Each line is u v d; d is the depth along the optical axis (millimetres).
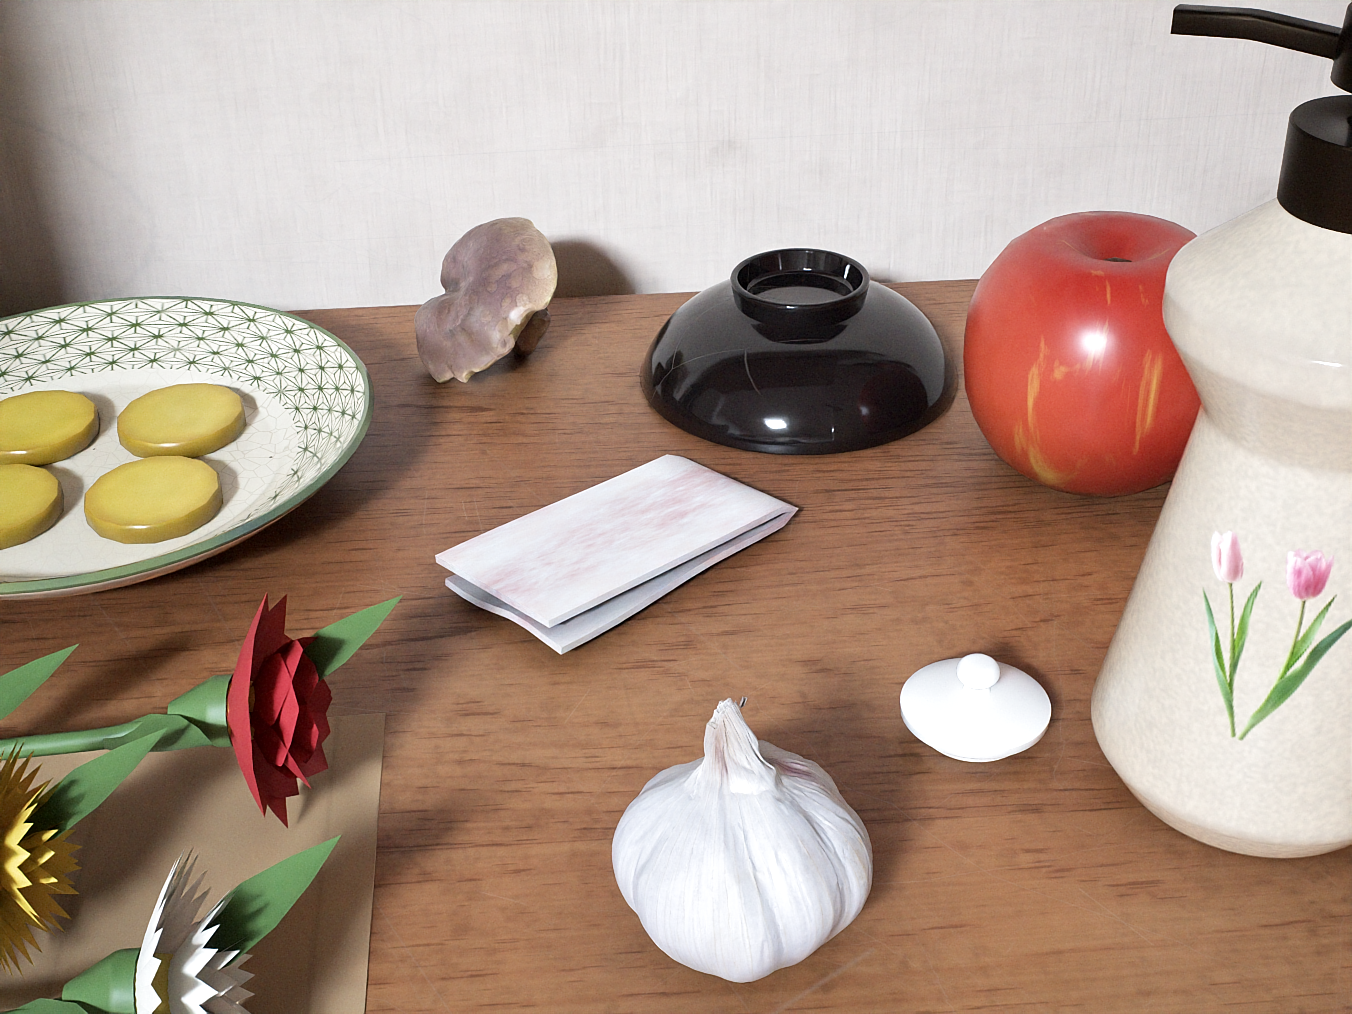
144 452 509
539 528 474
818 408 518
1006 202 633
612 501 487
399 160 610
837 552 477
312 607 460
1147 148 625
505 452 526
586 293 642
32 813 353
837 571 470
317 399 525
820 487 506
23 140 597
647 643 444
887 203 630
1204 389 334
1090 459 473
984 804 391
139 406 525
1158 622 364
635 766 404
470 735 415
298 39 585
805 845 329
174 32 580
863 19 593
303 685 376
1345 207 311
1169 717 364
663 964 353
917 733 401
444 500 504
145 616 458
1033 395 470
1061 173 628
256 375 544
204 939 307
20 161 601
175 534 473
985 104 612
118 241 619
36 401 529
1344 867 372
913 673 432
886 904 366
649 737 413
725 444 525
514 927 362
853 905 339
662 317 601
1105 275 462
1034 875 372
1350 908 362
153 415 520
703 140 613
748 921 324
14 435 512
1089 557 473
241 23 580
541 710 422
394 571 474
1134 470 476
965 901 366
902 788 396
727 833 329
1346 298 310
